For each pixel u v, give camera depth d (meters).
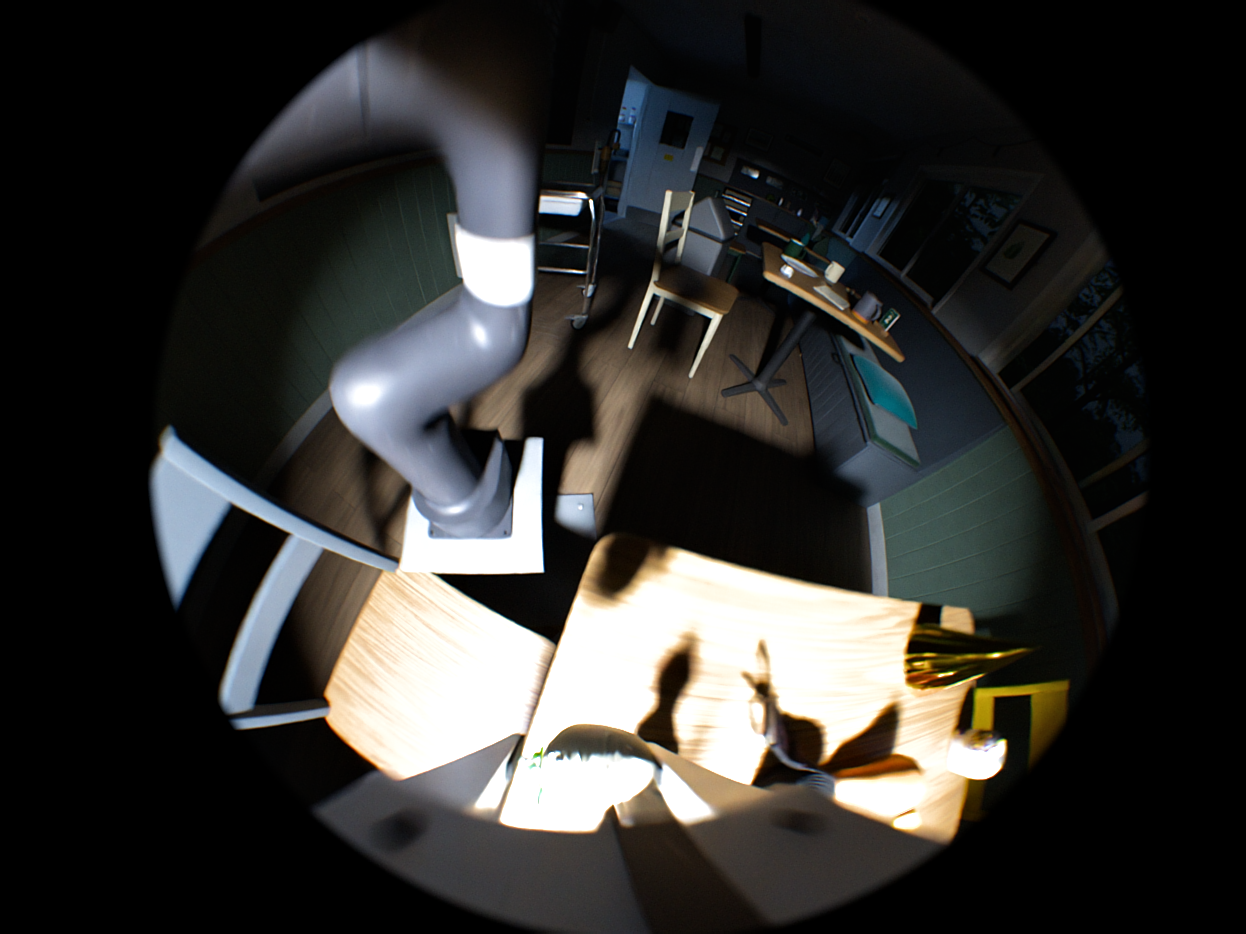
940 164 0.841
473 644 0.347
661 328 1.730
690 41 1.012
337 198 0.445
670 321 1.807
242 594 0.327
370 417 0.134
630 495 1.060
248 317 0.333
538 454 0.425
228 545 0.353
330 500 0.689
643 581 0.216
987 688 0.246
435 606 0.359
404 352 0.139
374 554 0.312
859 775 0.110
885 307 1.526
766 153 2.512
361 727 0.187
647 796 0.098
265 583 0.132
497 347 0.182
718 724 0.158
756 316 2.243
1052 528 0.335
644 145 2.381
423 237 0.979
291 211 0.304
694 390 1.469
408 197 0.750
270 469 0.580
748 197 3.137
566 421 1.171
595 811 0.101
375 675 0.253
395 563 0.361
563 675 0.161
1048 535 0.344
